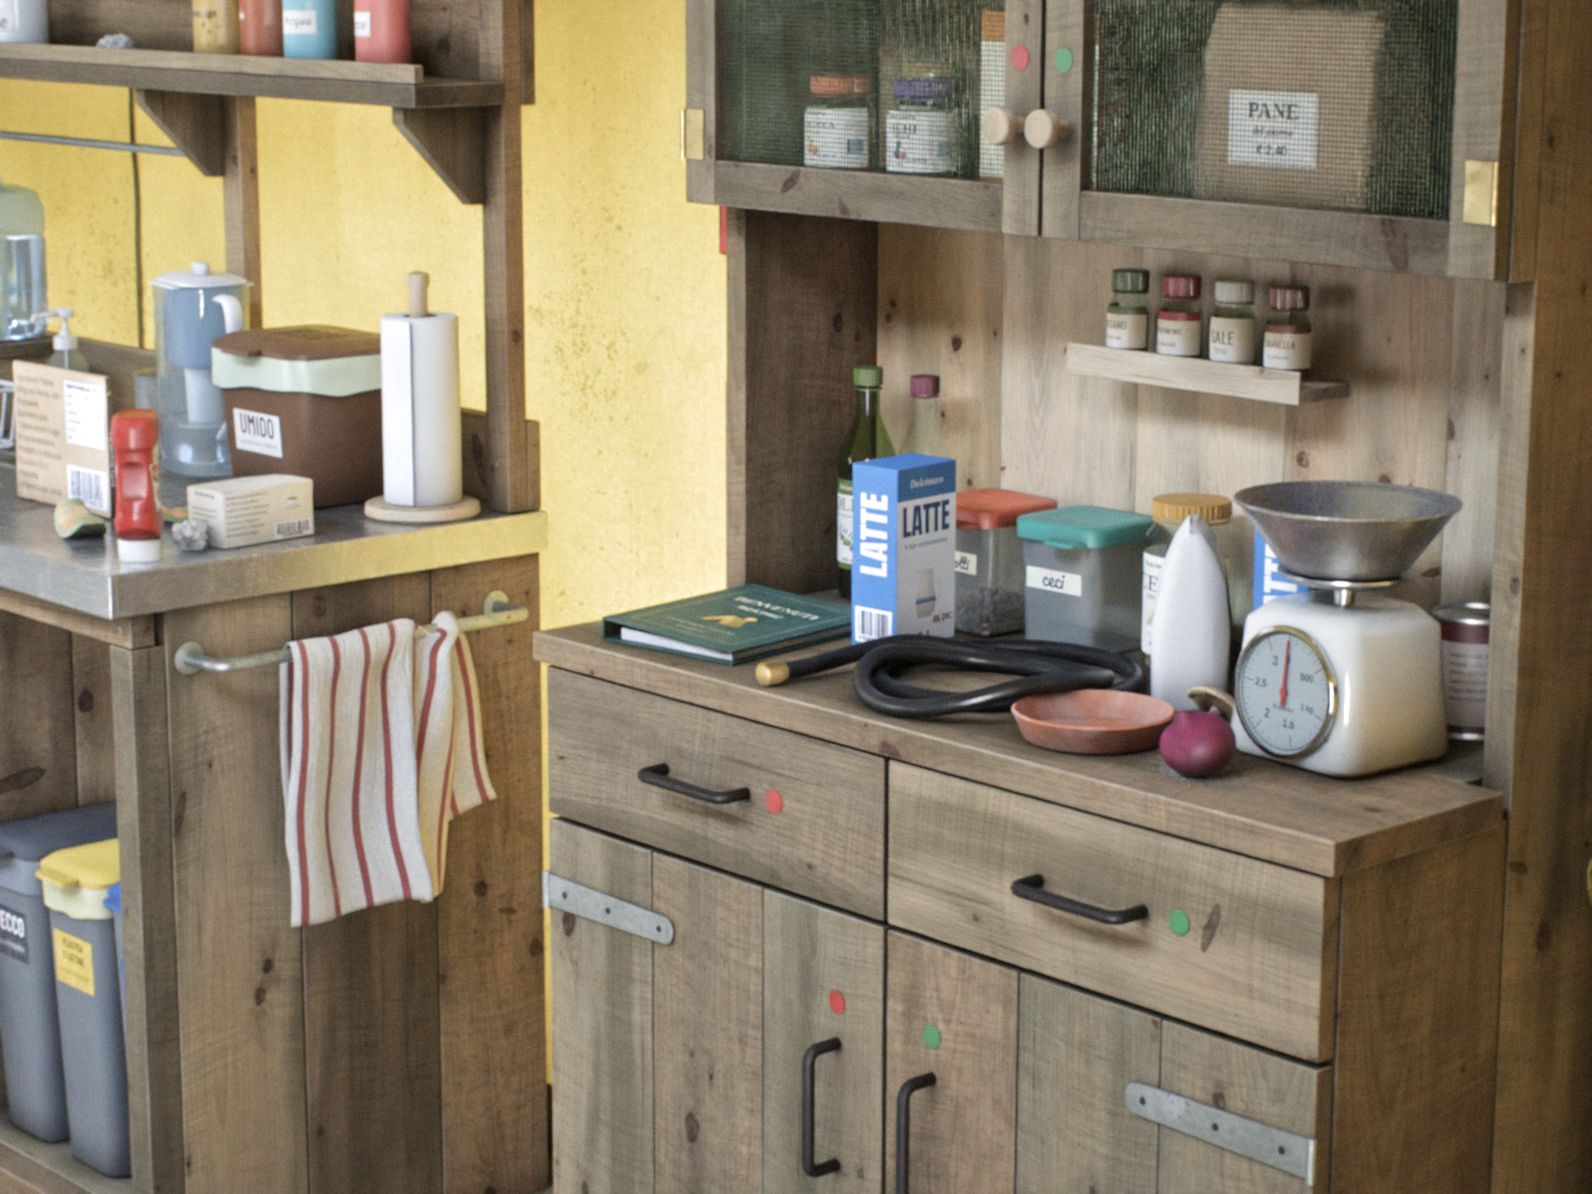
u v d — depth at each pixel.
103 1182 3.932
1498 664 2.675
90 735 4.183
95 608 3.553
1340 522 2.639
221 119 4.247
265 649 3.689
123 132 4.687
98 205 4.769
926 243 3.379
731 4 3.211
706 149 3.248
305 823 3.663
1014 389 3.312
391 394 3.834
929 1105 2.910
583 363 3.949
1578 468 2.677
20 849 3.973
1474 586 2.913
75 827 4.054
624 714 3.167
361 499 3.967
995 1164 2.855
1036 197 2.918
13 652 4.088
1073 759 2.755
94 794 4.200
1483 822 2.641
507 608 3.875
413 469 3.841
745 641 3.136
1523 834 2.704
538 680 3.968
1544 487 2.648
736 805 3.057
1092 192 2.868
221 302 4.060
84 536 3.753
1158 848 2.657
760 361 3.349
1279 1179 2.607
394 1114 3.919
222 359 3.972
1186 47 3.080
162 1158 3.700
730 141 3.276
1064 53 2.868
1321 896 2.534
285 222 4.398
